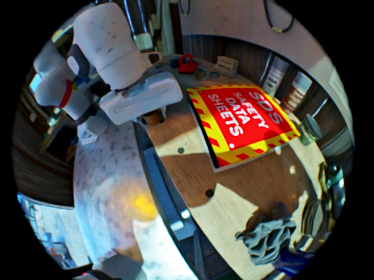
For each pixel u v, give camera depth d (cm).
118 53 8.3
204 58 66.0
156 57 14.8
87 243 14.0
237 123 19.3
